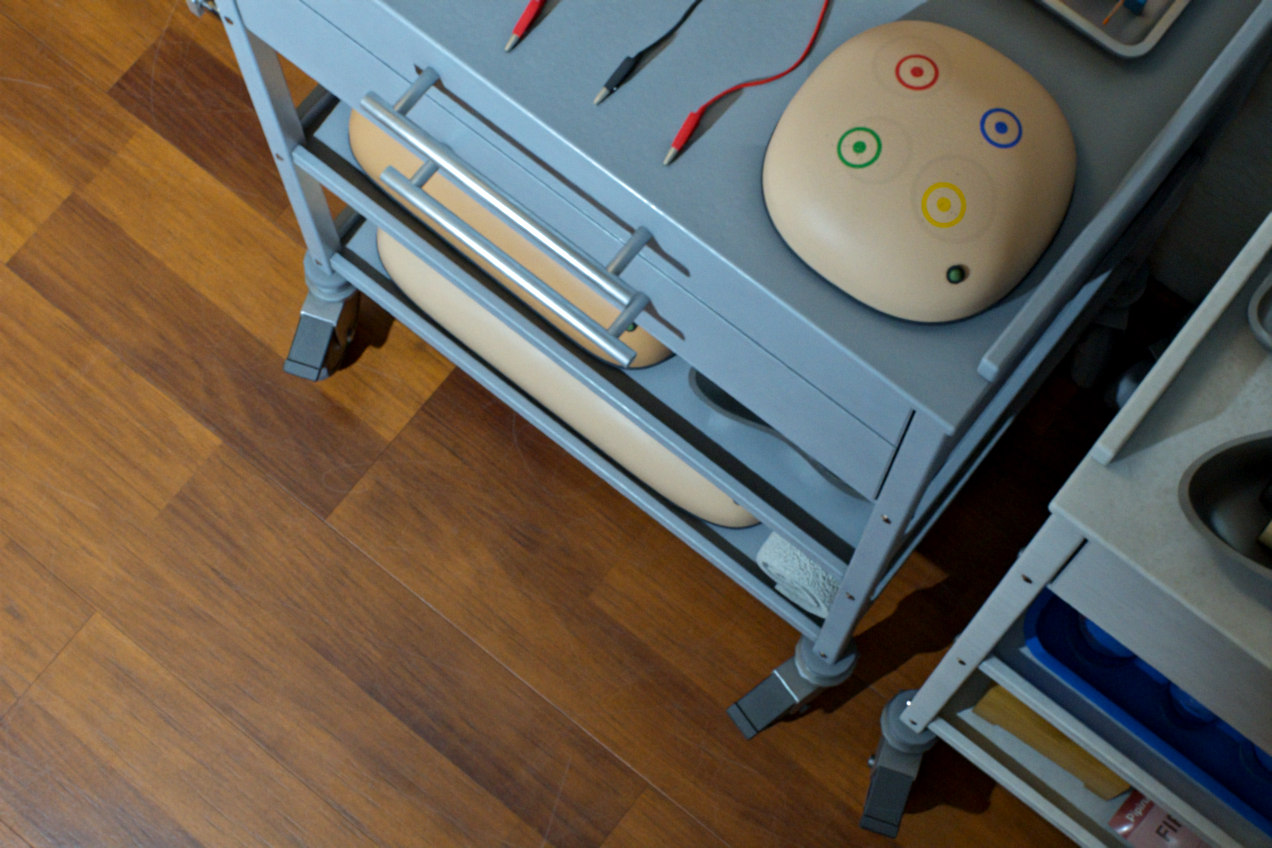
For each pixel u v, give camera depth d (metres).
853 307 1.190
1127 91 1.228
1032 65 1.232
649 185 1.210
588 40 1.235
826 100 1.173
